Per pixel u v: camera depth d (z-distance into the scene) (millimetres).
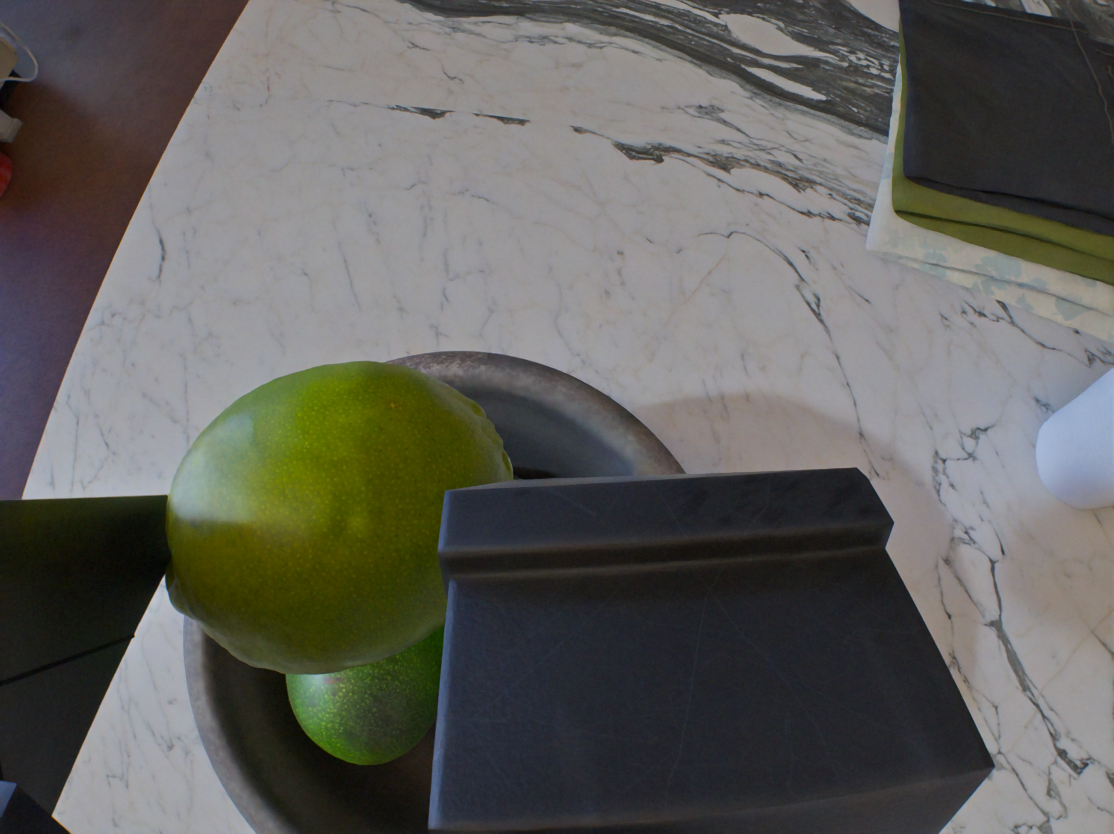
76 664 94
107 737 316
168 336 367
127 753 312
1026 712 250
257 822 213
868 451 289
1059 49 310
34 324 1325
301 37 409
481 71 374
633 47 361
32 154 1477
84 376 373
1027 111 296
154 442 352
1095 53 309
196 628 233
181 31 1474
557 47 370
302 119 389
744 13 356
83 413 367
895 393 293
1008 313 292
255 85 405
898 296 303
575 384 231
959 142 298
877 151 322
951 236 294
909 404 291
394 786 257
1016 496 272
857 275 309
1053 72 301
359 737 219
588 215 339
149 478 348
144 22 1519
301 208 372
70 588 95
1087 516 264
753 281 317
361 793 244
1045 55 308
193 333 365
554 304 331
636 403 312
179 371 360
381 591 107
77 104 1487
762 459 296
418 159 366
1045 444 264
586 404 227
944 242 296
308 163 379
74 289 1323
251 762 224
